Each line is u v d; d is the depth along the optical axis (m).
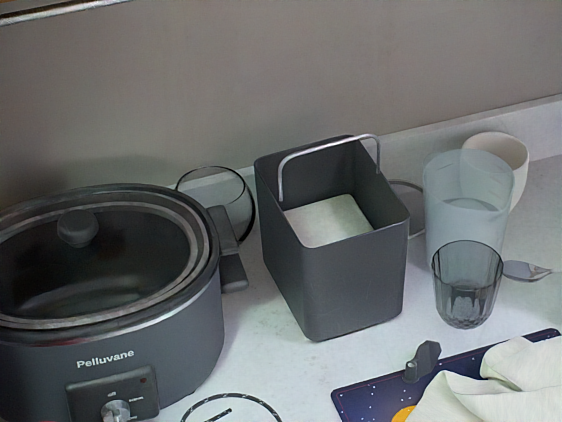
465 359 1.684
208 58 1.672
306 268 1.591
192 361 1.578
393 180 1.881
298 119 1.785
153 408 1.570
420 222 1.838
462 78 1.843
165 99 1.688
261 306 1.751
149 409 1.569
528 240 1.846
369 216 1.743
